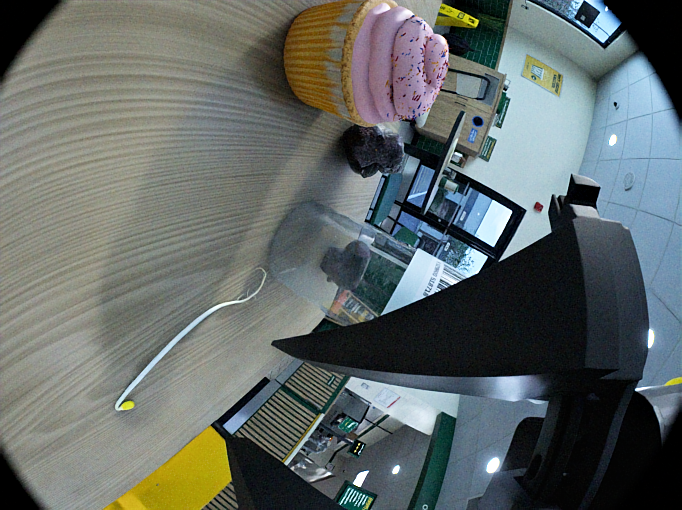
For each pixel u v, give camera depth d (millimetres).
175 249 74
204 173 69
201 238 83
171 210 65
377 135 121
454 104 2208
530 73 1702
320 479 6617
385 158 126
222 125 64
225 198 84
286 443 1963
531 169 2354
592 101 1195
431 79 62
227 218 91
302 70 65
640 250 619
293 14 51
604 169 1217
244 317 142
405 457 3111
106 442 57
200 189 71
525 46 1487
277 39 56
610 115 867
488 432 1757
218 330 122
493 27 1469
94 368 51
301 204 136
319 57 56
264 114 76
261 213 109
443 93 2214
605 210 1211
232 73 54
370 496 2660
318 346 51
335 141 130
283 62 66
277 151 95
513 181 2579
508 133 2354
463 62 1877
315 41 53
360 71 57
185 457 262
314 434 5960
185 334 98
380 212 1608
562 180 2105
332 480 5606
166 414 103
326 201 162
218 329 122
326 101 75
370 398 3333
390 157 126
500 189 2731
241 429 1940
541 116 1935
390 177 1397
